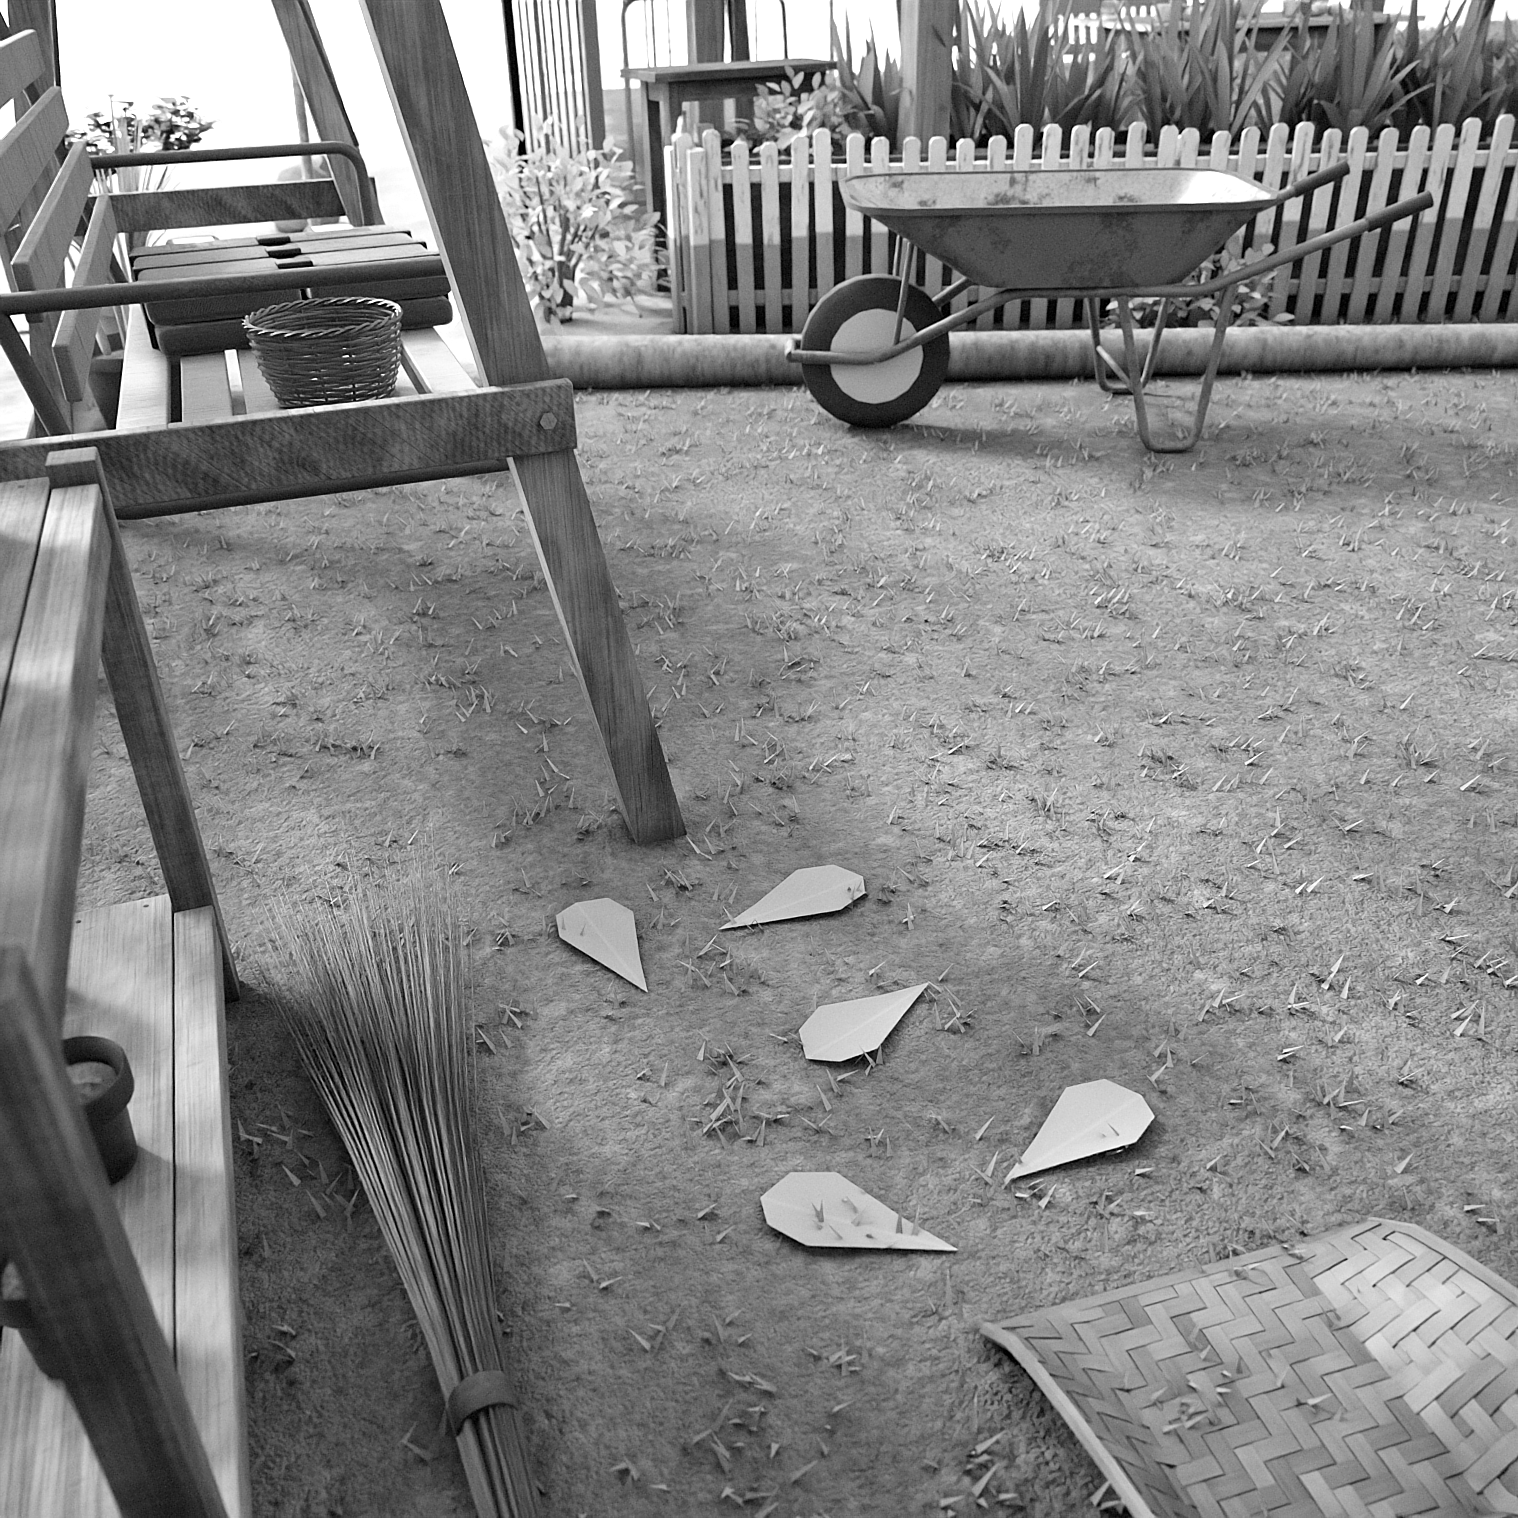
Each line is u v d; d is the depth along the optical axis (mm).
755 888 1651
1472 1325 1049
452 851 1733
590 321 4210
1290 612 2294
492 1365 1049
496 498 2856
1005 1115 1323
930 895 1632
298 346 1688
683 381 3534
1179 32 4710
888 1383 1079
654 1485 997
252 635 2300
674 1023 1447
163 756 1336
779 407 3380
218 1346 970
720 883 1662
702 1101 1348
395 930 1487
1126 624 2267
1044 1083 1359
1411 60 3979
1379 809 1772
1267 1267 1161
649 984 1502
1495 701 2014
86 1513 867
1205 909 1597
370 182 2711
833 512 2744
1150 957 1524
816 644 2226
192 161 2454
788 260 4003
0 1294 919
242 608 2397
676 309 4015
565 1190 1254
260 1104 1357
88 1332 668
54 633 931
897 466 2979
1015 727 1977
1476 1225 1199
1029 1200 1233
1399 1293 1104
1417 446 3022
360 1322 1137
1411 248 3978
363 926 1603
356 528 2722
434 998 1489
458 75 1264
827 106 3956
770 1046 1413
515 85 5166
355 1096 1297
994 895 1629
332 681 2142
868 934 1570
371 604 2401
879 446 3100
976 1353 1100
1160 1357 1089
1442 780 1830
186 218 2688
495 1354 1056
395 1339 1123
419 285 2107
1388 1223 1167
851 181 3129
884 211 2767
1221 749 1908
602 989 1496
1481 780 1813
